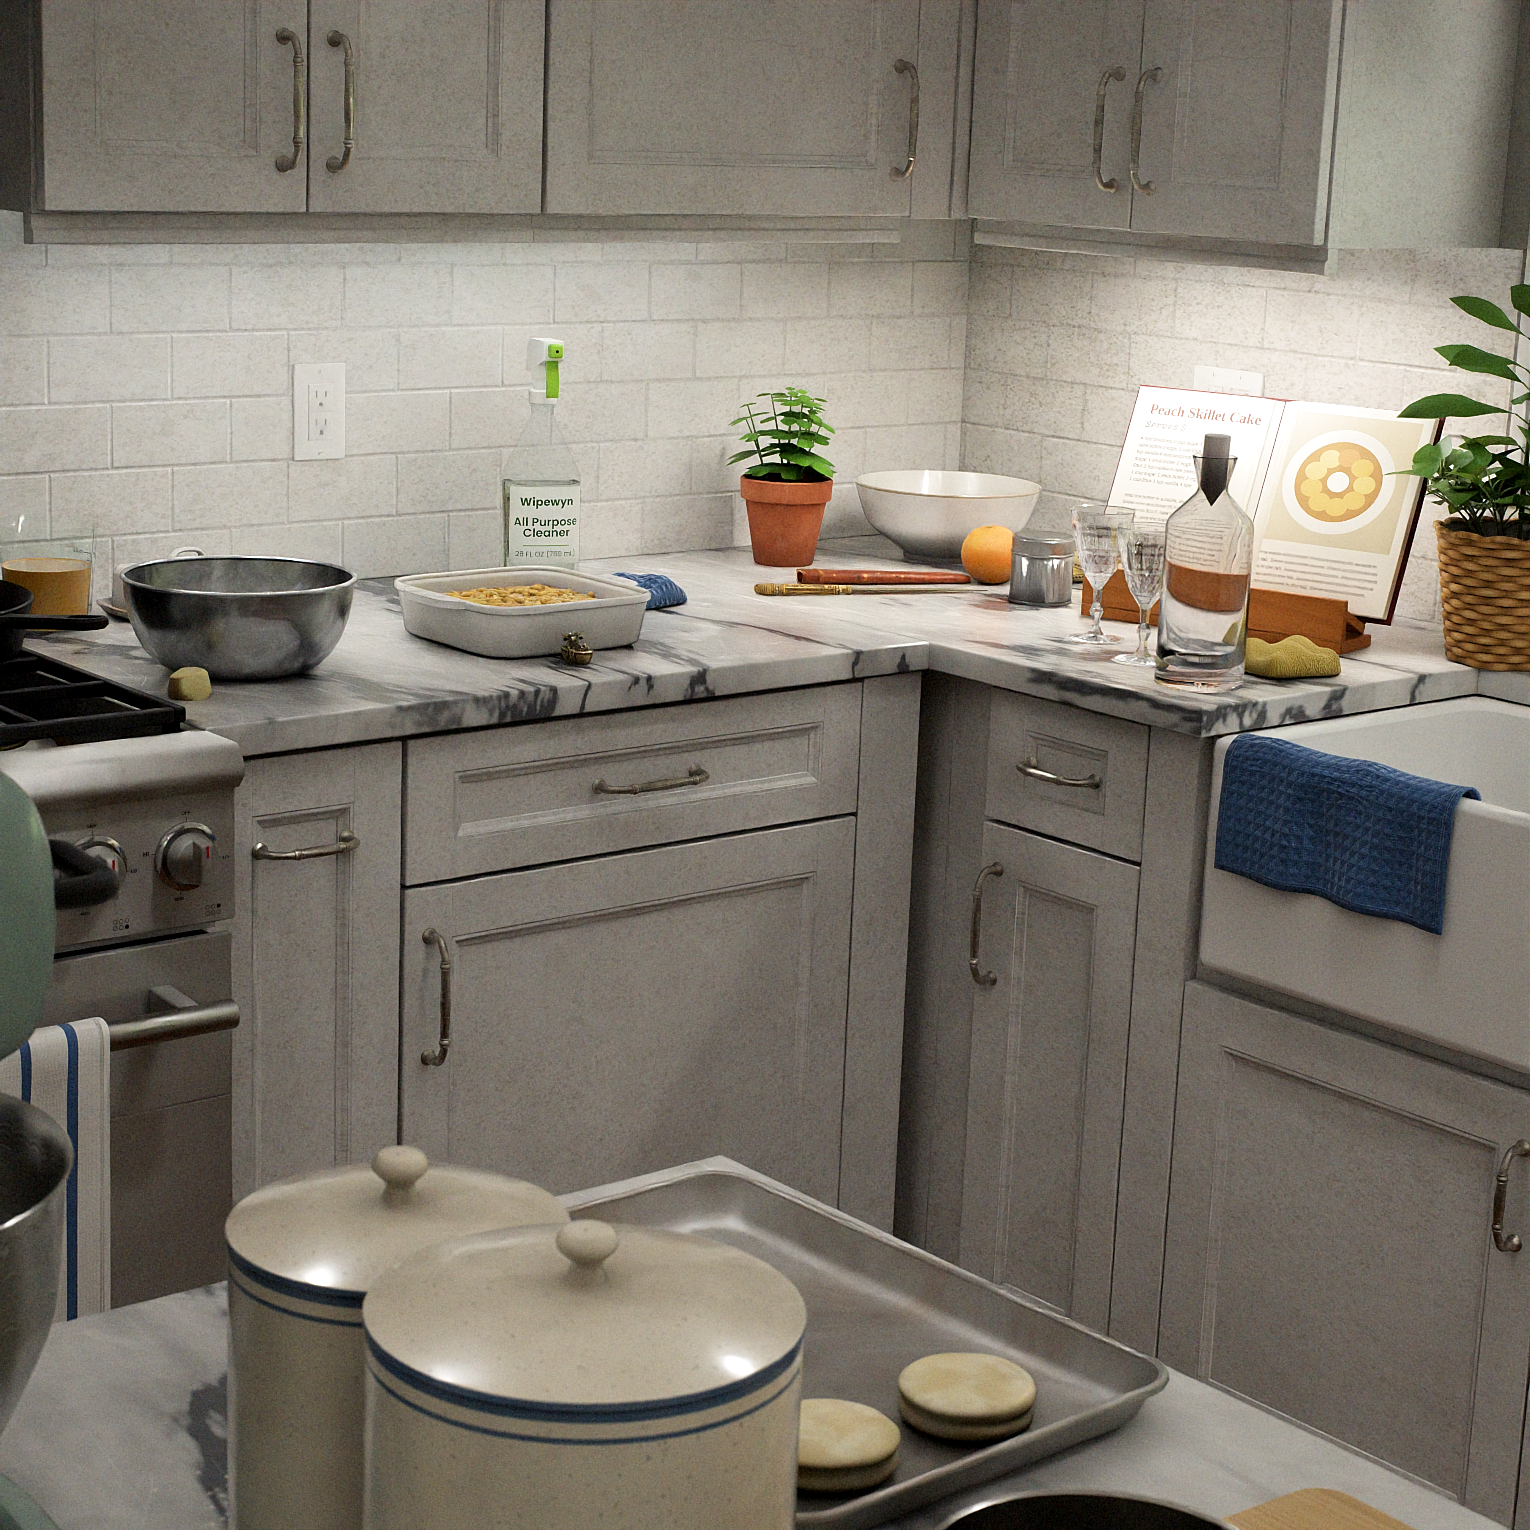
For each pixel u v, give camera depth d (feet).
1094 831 10.358
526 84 10.423
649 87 10.801
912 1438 4.350
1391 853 9.241
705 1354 3.133
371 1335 3.176
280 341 11.175
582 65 10.560
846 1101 11.041
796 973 10.774
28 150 9.364
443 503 11.797
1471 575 10.579
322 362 11.311
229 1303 3.611
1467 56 10.846
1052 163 11.500
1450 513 10.886
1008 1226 10.977
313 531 11.433
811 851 10.666
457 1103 9.883
